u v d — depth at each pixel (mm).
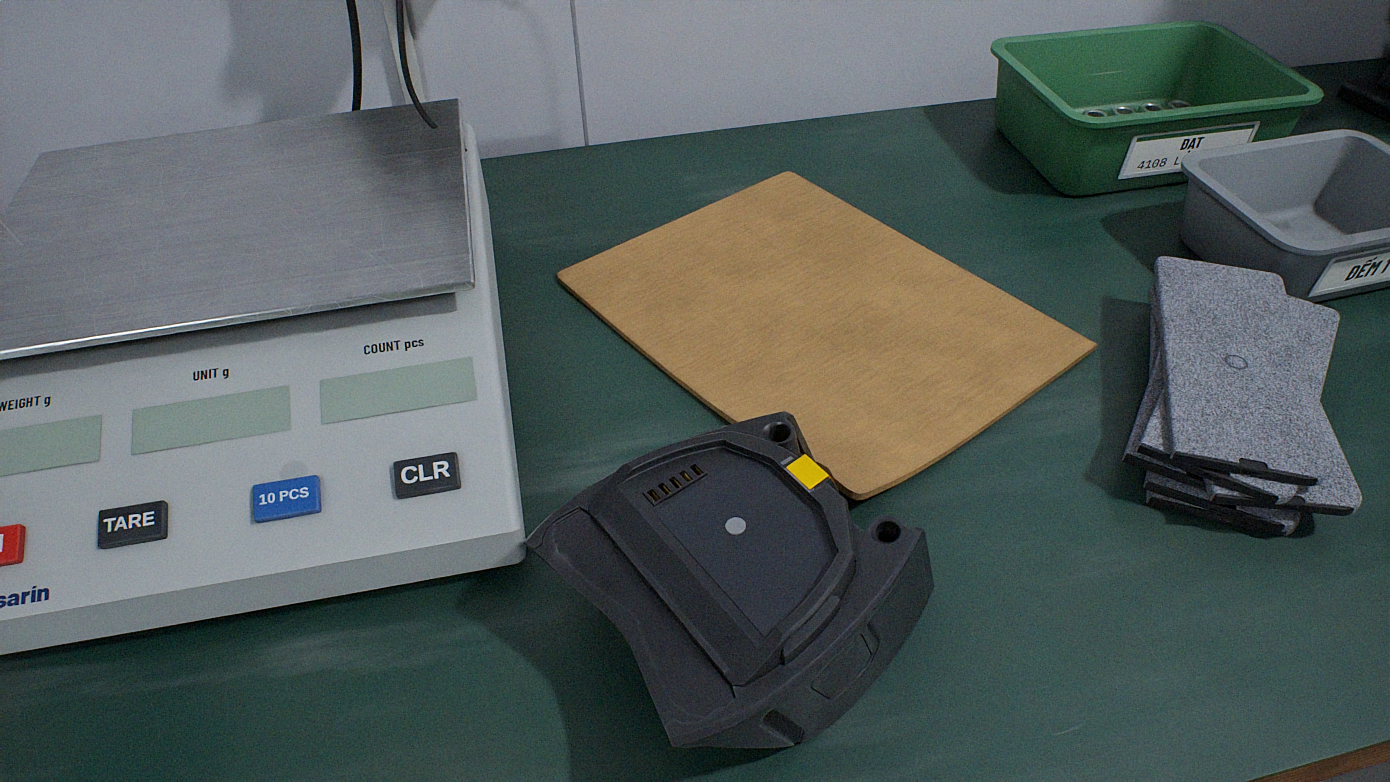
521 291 634
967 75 825
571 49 734
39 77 658
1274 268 579
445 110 613
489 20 705
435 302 497
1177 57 794
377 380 466
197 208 531
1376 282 605
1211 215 621
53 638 421
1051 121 694
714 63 768
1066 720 401
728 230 676
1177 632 431
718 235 671
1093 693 410
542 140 780
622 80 760
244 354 469
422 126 597
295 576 428
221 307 461
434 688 418
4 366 466
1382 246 578
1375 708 400
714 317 603
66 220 525
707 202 712
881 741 396
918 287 622
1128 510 486
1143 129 670
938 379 556
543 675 422
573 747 397
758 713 345
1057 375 560
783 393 548
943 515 486
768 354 575
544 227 691
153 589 417
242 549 427
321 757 394
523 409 549
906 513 487
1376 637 426
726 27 750
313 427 454
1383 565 456
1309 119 801
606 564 398
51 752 396
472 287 476
